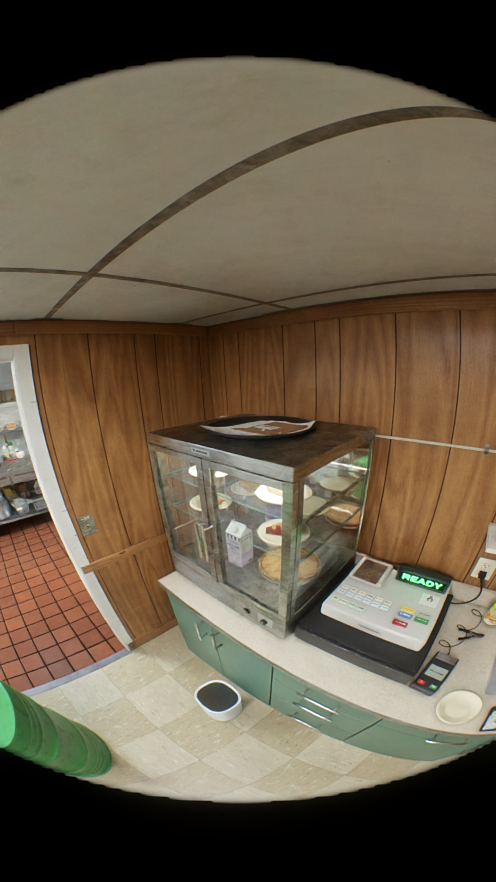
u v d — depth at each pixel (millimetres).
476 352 692
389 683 534
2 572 1970
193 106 109
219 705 835
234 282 698
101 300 762
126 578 1311
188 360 1390
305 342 1084
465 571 823
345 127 137
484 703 327
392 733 422
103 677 1103
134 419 1240
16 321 810
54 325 910
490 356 667
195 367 1429
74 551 1091
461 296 661
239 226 379
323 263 547
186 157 195
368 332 906
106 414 1142
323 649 698
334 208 310
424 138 126
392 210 295
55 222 289
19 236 301
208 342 1457
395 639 617
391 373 893
